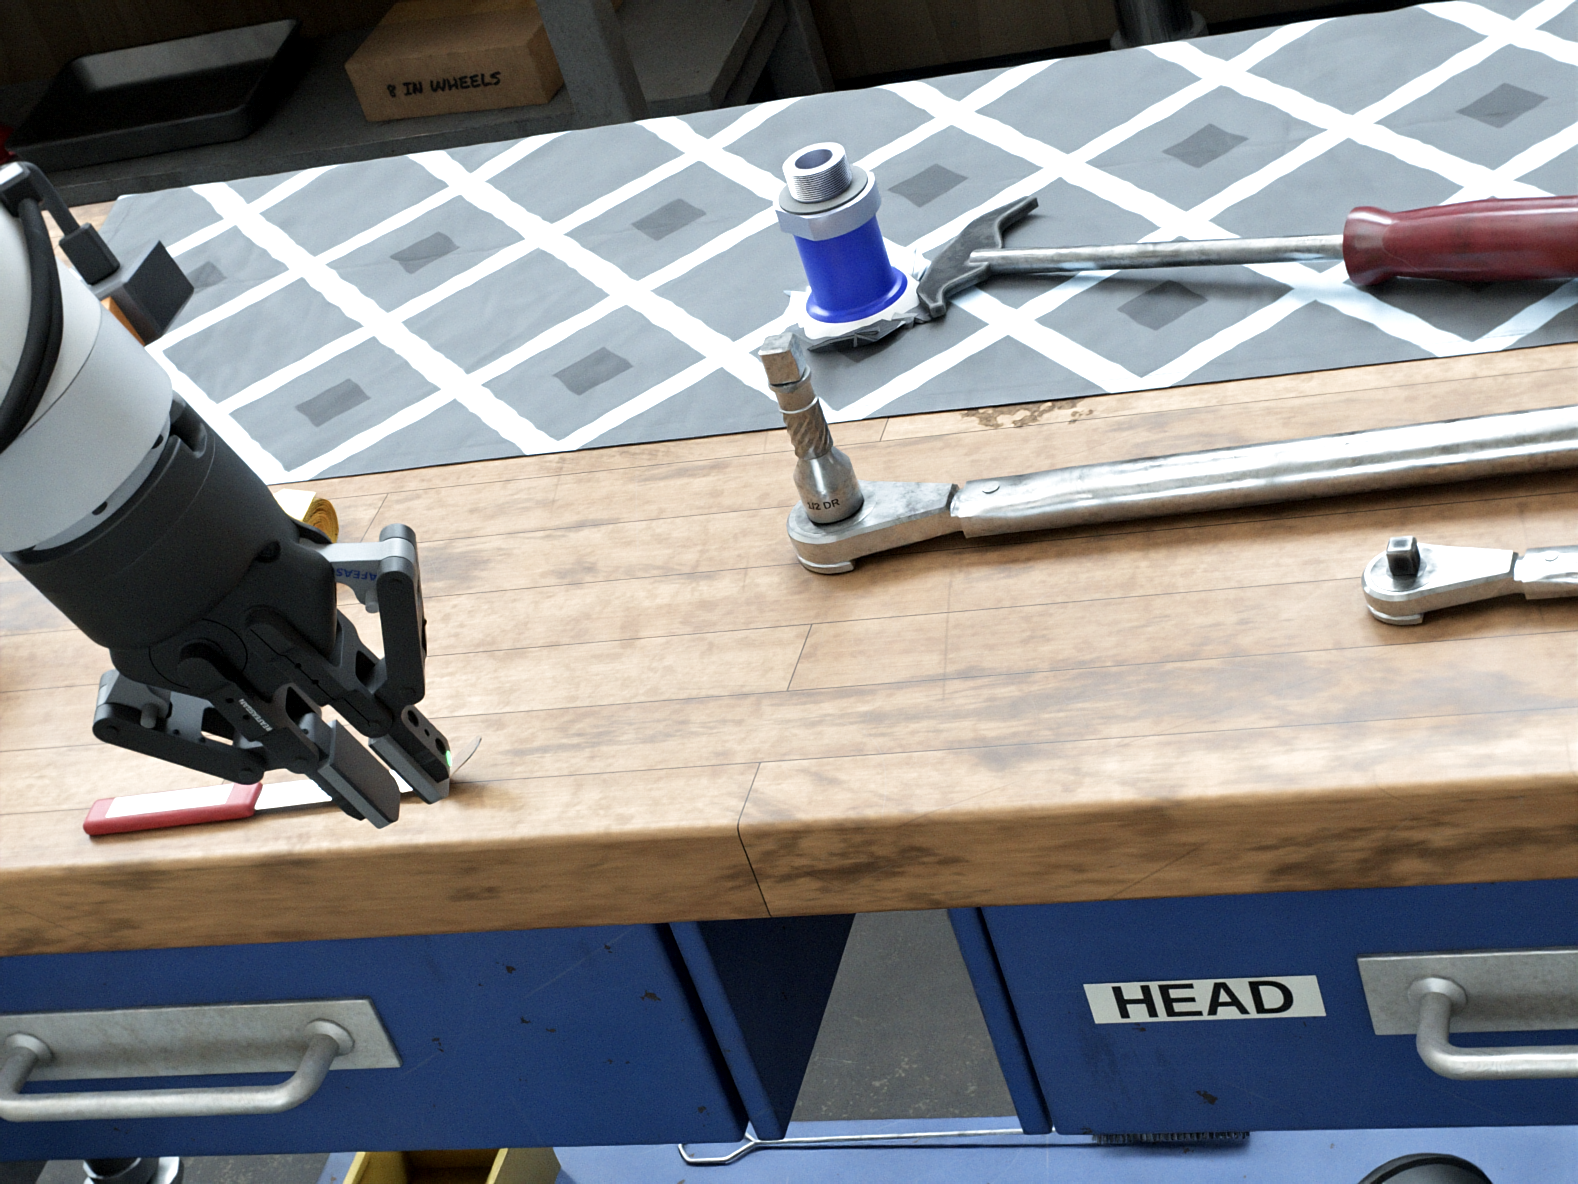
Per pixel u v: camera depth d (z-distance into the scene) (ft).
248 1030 4.074
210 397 4.720
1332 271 4.109
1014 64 11.387
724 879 3.564
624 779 3.641
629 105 9.521
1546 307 3.897
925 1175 5.860
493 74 10.456
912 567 3.830
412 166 5.176
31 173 3.310
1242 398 3.929
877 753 3.545
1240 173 4.389
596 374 4.442
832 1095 7.264
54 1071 4.221
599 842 3.574
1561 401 3.729
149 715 3.376
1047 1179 5.765
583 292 4.657
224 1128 4.229
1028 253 4.293
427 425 4.461
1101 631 3.614
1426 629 3.449
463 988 3.937
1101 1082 3.778
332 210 5.143
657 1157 6.103
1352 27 4.640
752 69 10.664
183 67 11.533
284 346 4.788
